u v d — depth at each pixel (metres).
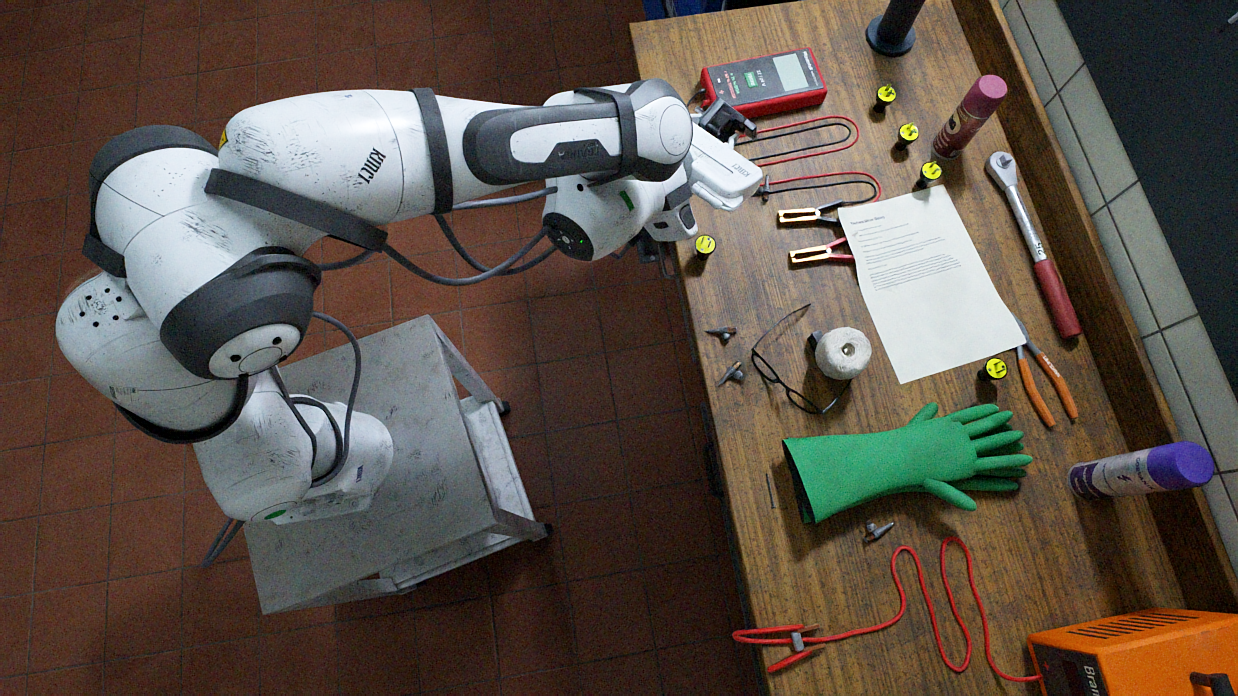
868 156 1.151
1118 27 0.899
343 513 1.077
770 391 1.025
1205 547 0.886
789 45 1.221
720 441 1.001
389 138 0.523
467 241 2.064
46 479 1.837
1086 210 1.021
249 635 1.721
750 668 1.706
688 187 0.825
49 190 2.112
